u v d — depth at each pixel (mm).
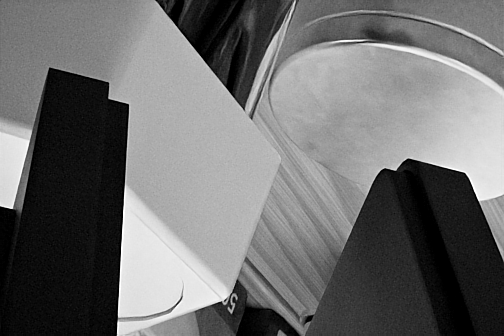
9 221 86
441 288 84
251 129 175
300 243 538
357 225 102
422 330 82
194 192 163
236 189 172
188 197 162
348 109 307
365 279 97
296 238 535
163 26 157
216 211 168
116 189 81
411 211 93
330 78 297
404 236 90
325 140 325
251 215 175
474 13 281
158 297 182
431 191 94
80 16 152
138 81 152
